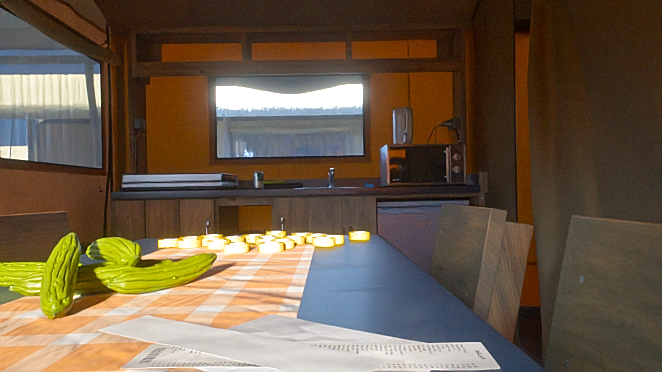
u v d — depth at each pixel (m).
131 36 3.028
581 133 1.973
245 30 3.032
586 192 1.907
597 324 0.504
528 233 0.889
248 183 3.225
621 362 0.457
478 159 3.279
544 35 2.227
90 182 3.010
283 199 2.628
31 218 1.041
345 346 0.400
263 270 0.802
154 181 2.700
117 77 3.331
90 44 2.920
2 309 0.566
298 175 3.332
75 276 0.584
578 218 0.580
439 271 1.136
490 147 2.991
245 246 1.048
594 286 0.521
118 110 3.330
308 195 2.633
